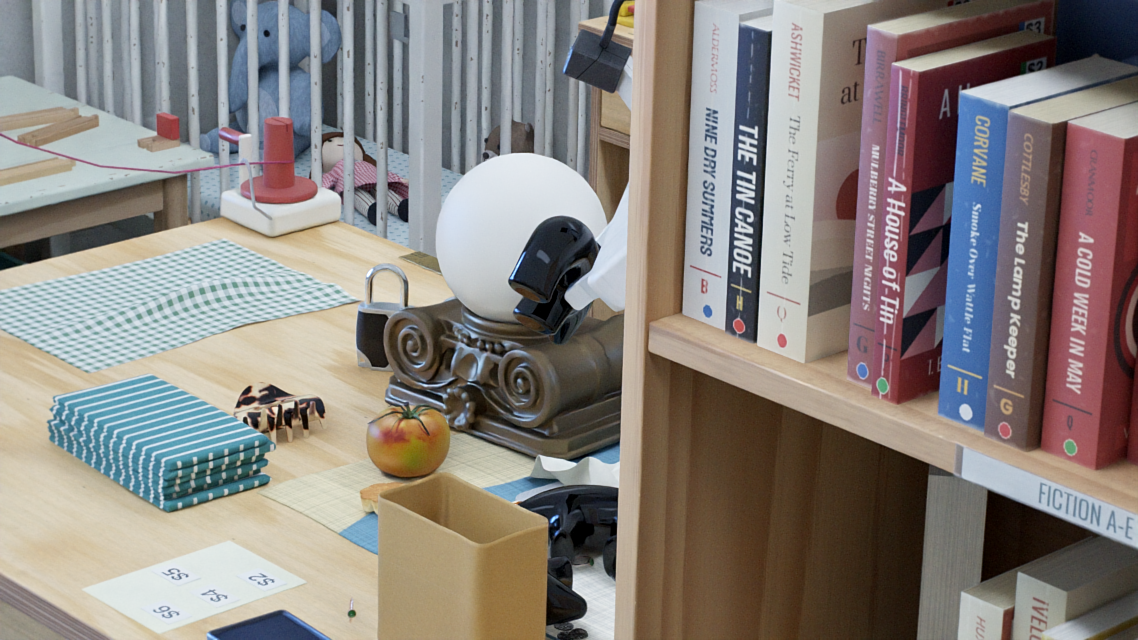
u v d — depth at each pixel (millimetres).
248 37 4720
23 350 2865
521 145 4812
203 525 2512
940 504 1831
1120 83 1612
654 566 1826
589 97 5192
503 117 4566
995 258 1590
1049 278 1572
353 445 2676
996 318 1594
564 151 5268
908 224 1621
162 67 4909
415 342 2728
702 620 1870
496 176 2653
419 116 4441
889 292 1641
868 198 1647
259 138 5250
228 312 2971
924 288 1644
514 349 2648
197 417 2609
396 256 3138
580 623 2361
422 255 3137
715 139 1726
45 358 2848
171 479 2526
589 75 2349
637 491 1800
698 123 1733
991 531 1979
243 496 2568
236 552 2463
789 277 1703
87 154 4760
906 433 1634
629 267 1763
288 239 3178
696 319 1769
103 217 4715
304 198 3196
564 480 2552
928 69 1597
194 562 2444
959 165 1595
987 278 1597
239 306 2987
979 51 1633
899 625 2008
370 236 3194
